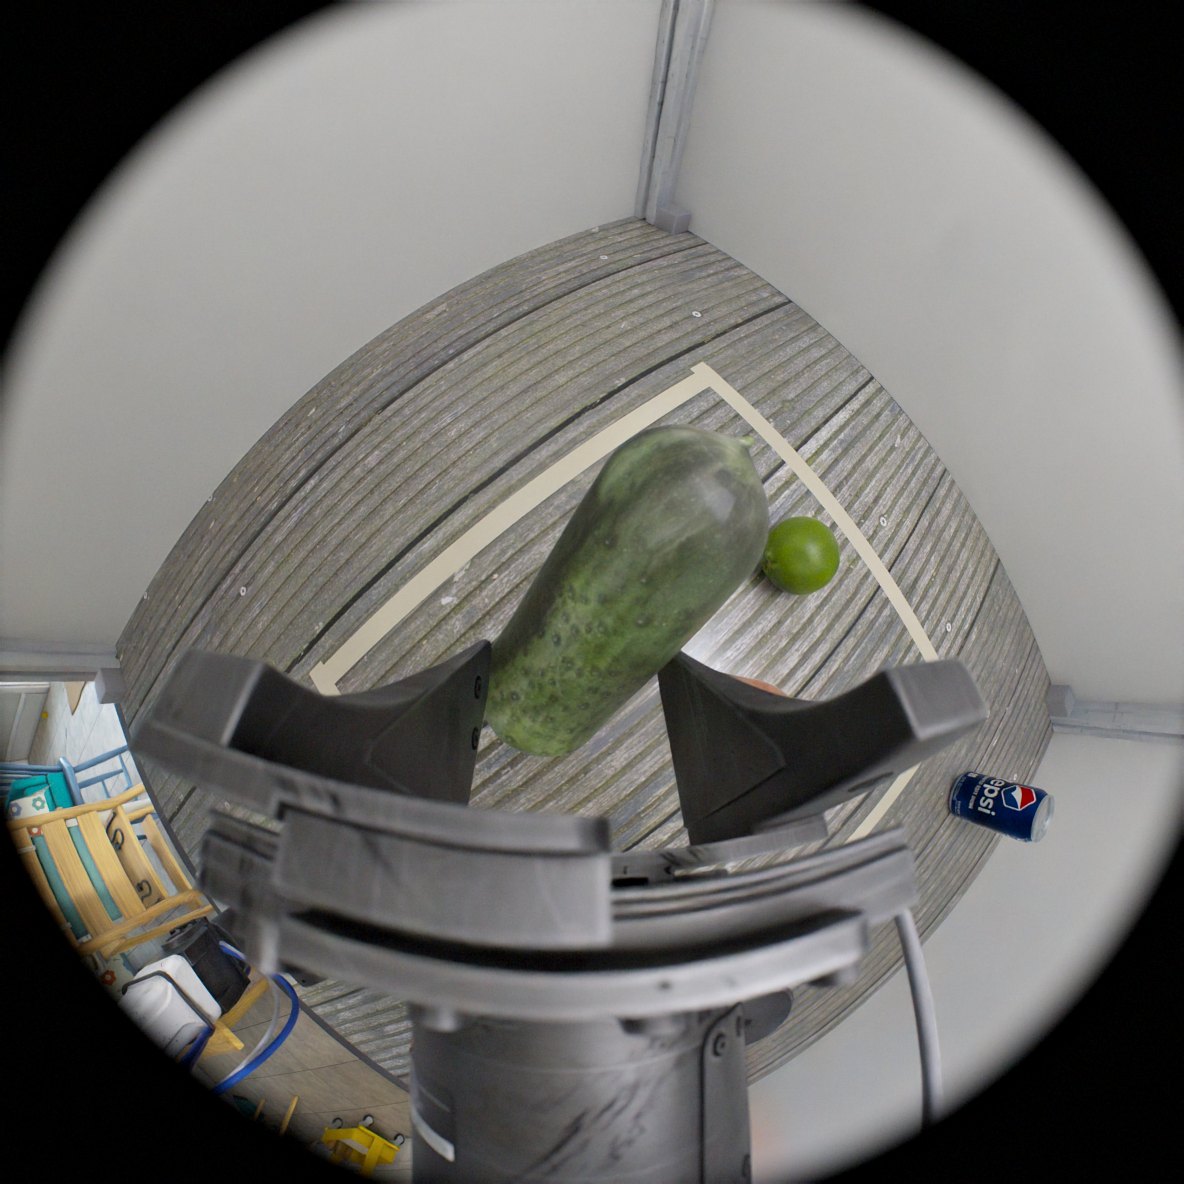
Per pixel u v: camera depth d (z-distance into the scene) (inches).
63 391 3.41
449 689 3.80
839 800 2.12
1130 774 5.45
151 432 7.32
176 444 8.66
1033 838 6.08
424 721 3.10
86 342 3.33
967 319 8.05
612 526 3.87
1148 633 5.53
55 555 5.38
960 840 10.46
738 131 8.42
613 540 3.86
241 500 11.88
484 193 10.07
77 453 4.84
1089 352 4.44
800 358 14.00
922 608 12.28
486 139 7.67
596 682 4.55
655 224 15.37
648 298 14.15
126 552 8.83
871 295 11.01
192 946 4.12
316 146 4.58
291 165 4.61
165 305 4.94
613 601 4.00
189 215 3.57
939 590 12.46
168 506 9.92
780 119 6.85
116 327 3.95
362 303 11.33
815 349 14.21
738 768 2.89
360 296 10.96
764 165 9.26
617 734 11.17
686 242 15.29
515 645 5.08
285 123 3.36
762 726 2.63
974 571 12.76
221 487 11.94
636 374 13.28
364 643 11.24
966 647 12.10
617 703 5.14
